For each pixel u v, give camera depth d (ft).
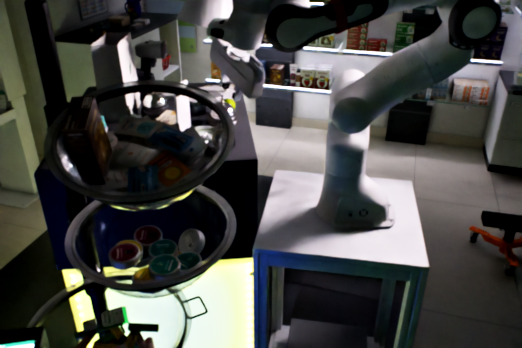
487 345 6.669
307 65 12.023
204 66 13.365
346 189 4.261
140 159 2.970
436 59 3.629
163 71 12.061
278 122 13.185
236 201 4.539
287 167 11.247
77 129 2.472
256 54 12.478
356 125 3.721
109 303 5.001
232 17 3.632
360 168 4.204
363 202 4.281
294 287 7.700
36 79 10.282
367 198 4.279
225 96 5.631
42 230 9.081
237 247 4.798
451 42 3.473
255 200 4.555
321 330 5.829
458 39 3.395
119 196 2.516
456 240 8.767
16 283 7.797
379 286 7.714
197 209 4.540
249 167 4.379
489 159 10.822
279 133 12.934
